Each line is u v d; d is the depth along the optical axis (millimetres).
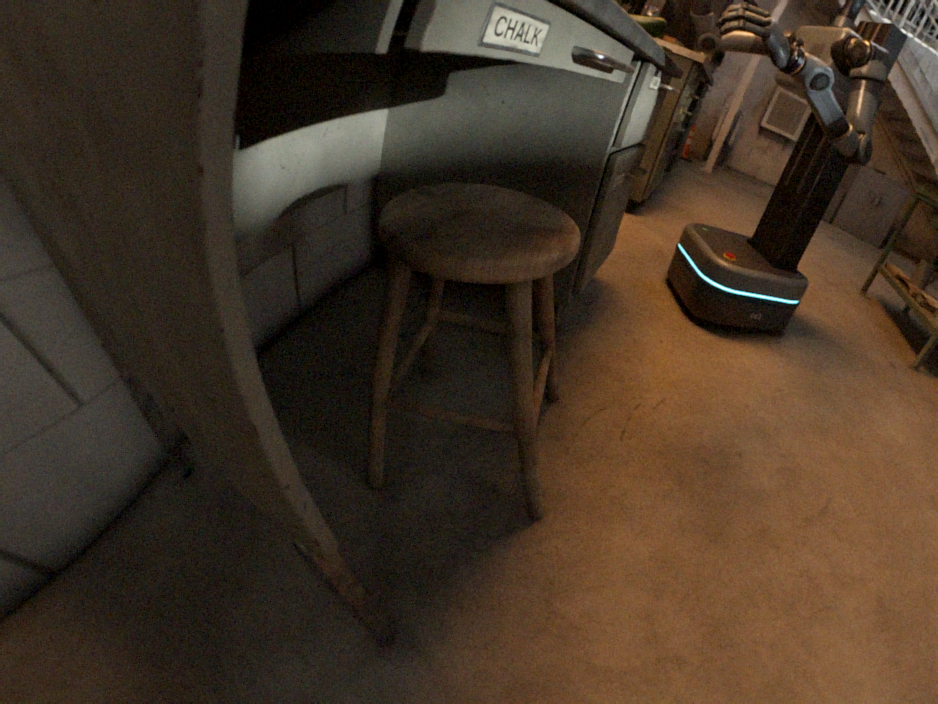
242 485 158
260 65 206
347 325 715
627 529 700
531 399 538
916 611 777
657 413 987
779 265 1495
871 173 4601
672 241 2022
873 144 5336
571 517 668
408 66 618
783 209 1456
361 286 829
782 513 886
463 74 663
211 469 268
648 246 1838
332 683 231
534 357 951
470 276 390
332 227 675
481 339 912
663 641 554
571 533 643
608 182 862
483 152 773
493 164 792
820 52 1037
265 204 385
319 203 592
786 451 1071
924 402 1718
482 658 408
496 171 802
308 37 103
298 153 429
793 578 751
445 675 358
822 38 1029
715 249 1371
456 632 418
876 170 4721
